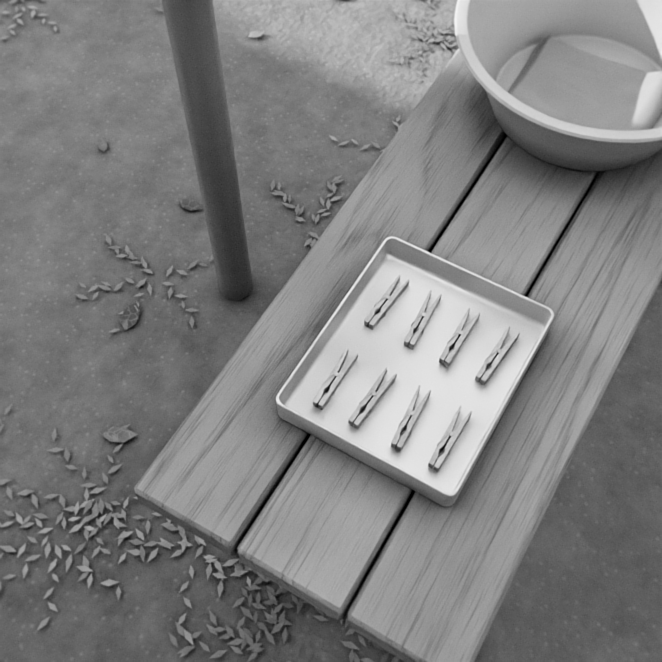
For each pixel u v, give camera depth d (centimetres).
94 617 129.6
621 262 105.1
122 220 164.2
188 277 158.2
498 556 87.9
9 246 161.1
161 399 146.4
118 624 129.1
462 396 96.0
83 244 161.5
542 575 132.9
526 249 105.9
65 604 130.5
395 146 113.7
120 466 140.7
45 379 148.1
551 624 129.5
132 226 163.6
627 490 139.4
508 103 100.8
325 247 105.9
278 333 100.0
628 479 140.3
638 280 103.8
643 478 140.4
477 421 94.6
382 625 84.6
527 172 111.6
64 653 127.3
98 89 180.0
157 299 155.9
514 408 95.7
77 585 131.8
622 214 108.5
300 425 93.1
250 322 153.7
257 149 172.9
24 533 135.5
